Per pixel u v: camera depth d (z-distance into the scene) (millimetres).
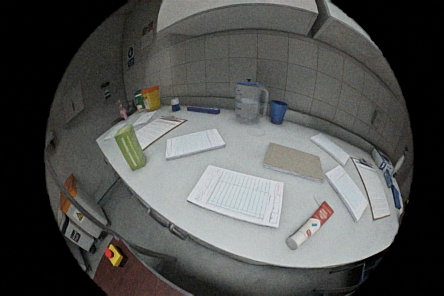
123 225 824
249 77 533
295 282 472
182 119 558
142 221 929
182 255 741
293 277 522
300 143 404
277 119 497
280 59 408
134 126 563
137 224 887
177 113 643
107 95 750
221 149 374
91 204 584
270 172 301
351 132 407
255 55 442
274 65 441
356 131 397
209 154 356
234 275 624
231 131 459
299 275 520
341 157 324
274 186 253
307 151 368
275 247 161
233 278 601
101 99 692
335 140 439
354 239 111
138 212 1000
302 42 293
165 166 317
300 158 323
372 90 196
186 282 534
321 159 335
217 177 276
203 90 679
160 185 266
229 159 339
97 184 848
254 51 429
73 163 456
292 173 289
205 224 201
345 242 119
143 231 845
